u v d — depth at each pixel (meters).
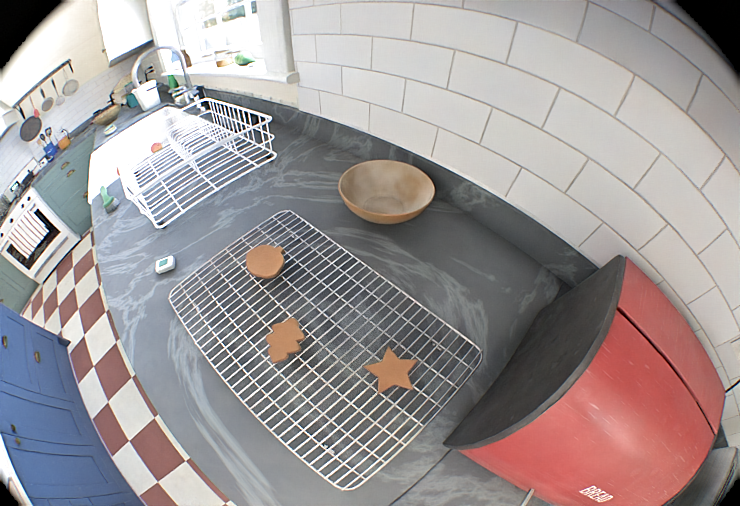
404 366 0.295
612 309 0.166
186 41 0.780
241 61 0.547
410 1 0.200
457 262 0.406
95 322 1.176
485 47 0.214
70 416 0.625
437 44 0.249
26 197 0.756
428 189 0.415
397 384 0.284
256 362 0.315
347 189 0.428
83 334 1.115
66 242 1.371
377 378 0.295
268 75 0.469
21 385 0.364
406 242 0.423
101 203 0.495
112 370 1.032
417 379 0.312
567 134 0.238
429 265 0.401
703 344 0.185
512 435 0.180
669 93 0.085
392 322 0.352
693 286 0.186
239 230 0.430
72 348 1.042
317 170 0.519
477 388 0.304
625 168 0.204
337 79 0.413
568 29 0.121
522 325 0.351
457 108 0.323
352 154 0.554
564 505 0.163
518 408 0.191
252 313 0.351
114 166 0.920
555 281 0.392
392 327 0.348
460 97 0.304
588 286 0.241
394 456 0.246
